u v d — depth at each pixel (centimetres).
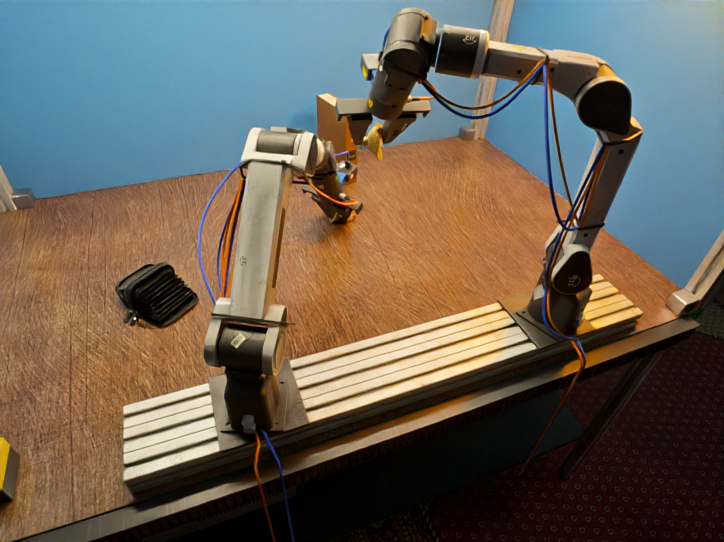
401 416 72.3
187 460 61.1
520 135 135.5
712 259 86.0
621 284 98.0
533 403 140.6
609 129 56.7
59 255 98.8
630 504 139.0
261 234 59.0
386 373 73.3
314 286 94.2
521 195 124.9
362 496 117.5
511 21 128.4
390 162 136.8
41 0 91.4
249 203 59.4
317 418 66.7
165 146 119.5
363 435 69.6
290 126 128.9
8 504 59.3
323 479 120.5
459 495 139.9
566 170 121.4
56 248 100.6
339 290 93.5
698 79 84.9
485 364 75.3
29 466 63.4
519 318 82.8
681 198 93.2
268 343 57.0
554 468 147.3
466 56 55.7
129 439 63.6
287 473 64.7
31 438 66.6
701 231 90.7
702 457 151.3
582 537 131.4
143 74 107.1
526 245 107.5
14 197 109.6
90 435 67.4
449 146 146.6
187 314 86.9
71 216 110.1
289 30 113.0
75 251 100.0
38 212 111.0
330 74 123.8
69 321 84.4
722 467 148.7
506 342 79.1
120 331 83.1
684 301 89.3
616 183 63.0
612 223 111.0
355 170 104.0
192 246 102.8
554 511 136.9
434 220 114.1
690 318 91.2
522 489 141.8
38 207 112.6
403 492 118.6
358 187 125.0
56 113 105.2
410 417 72.2
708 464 149.5
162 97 111.8
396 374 73.2
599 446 153.7
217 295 91.2
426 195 123.1
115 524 58.5
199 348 80.8
